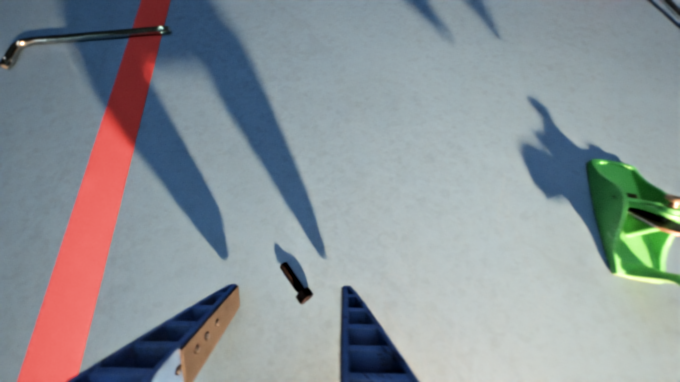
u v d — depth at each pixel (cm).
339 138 21.3
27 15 28.3
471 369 14.7
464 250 17.5
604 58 25.0
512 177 19.8
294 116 22.3
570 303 16.1
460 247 17.6
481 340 15.3
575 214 18.5
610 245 17.1
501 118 22.1
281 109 22.6
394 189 19.4
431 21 27.5
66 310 16.1
